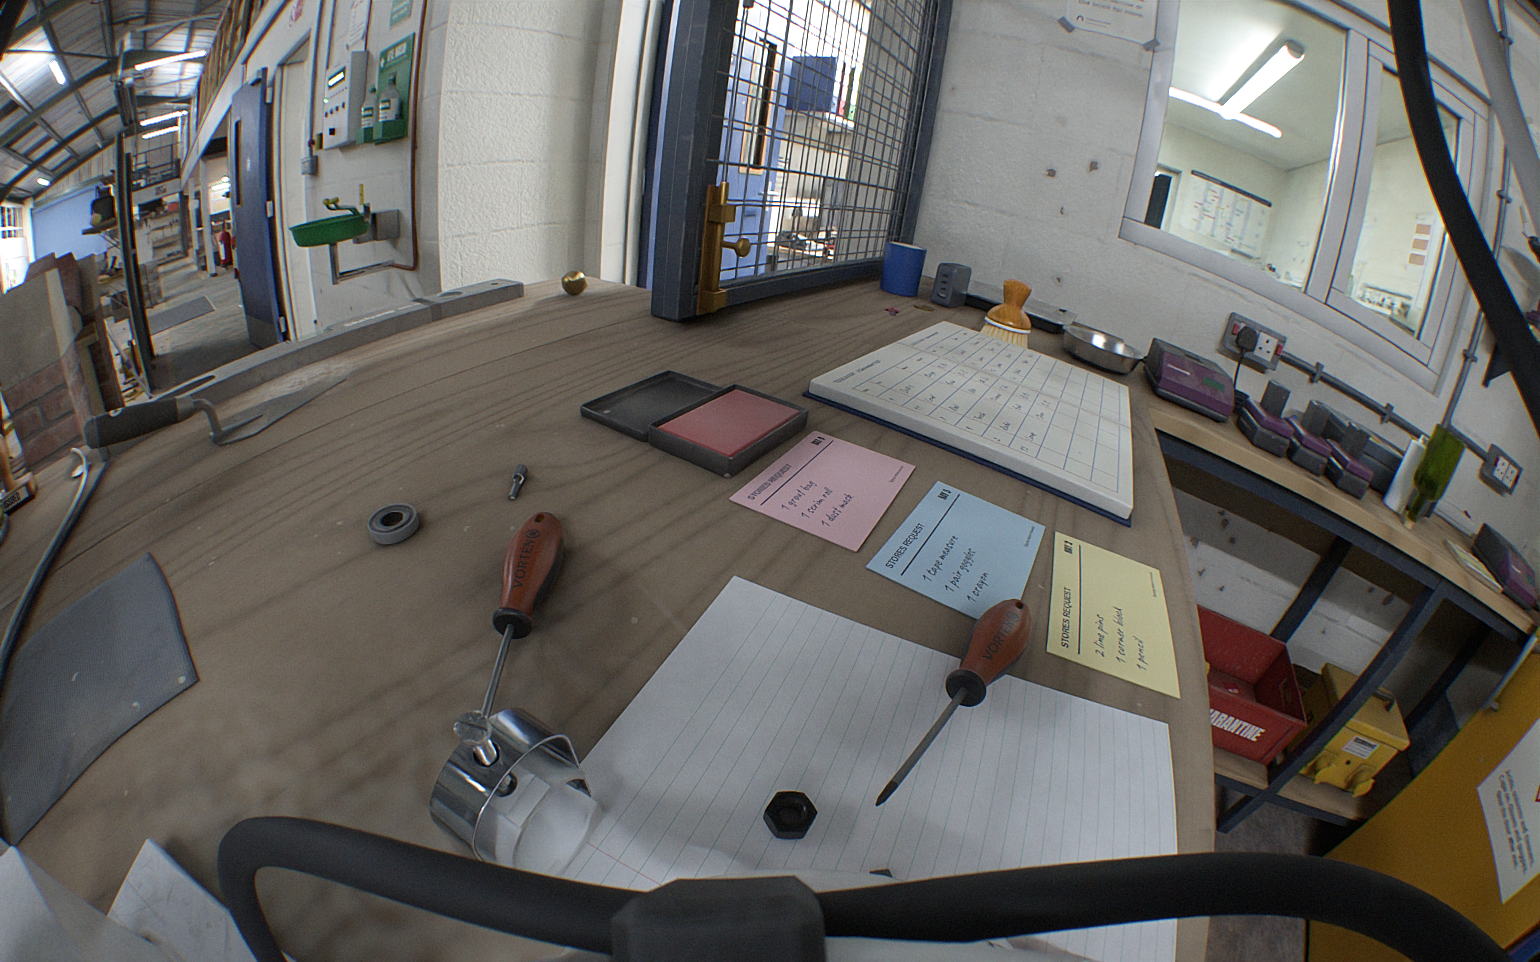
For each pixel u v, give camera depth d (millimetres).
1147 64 804
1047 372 647
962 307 1011
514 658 214
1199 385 756
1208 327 996
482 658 210
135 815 85
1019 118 1024
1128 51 812
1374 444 643
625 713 201
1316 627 1044
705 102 471
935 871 156
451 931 114
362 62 1207
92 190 7136
